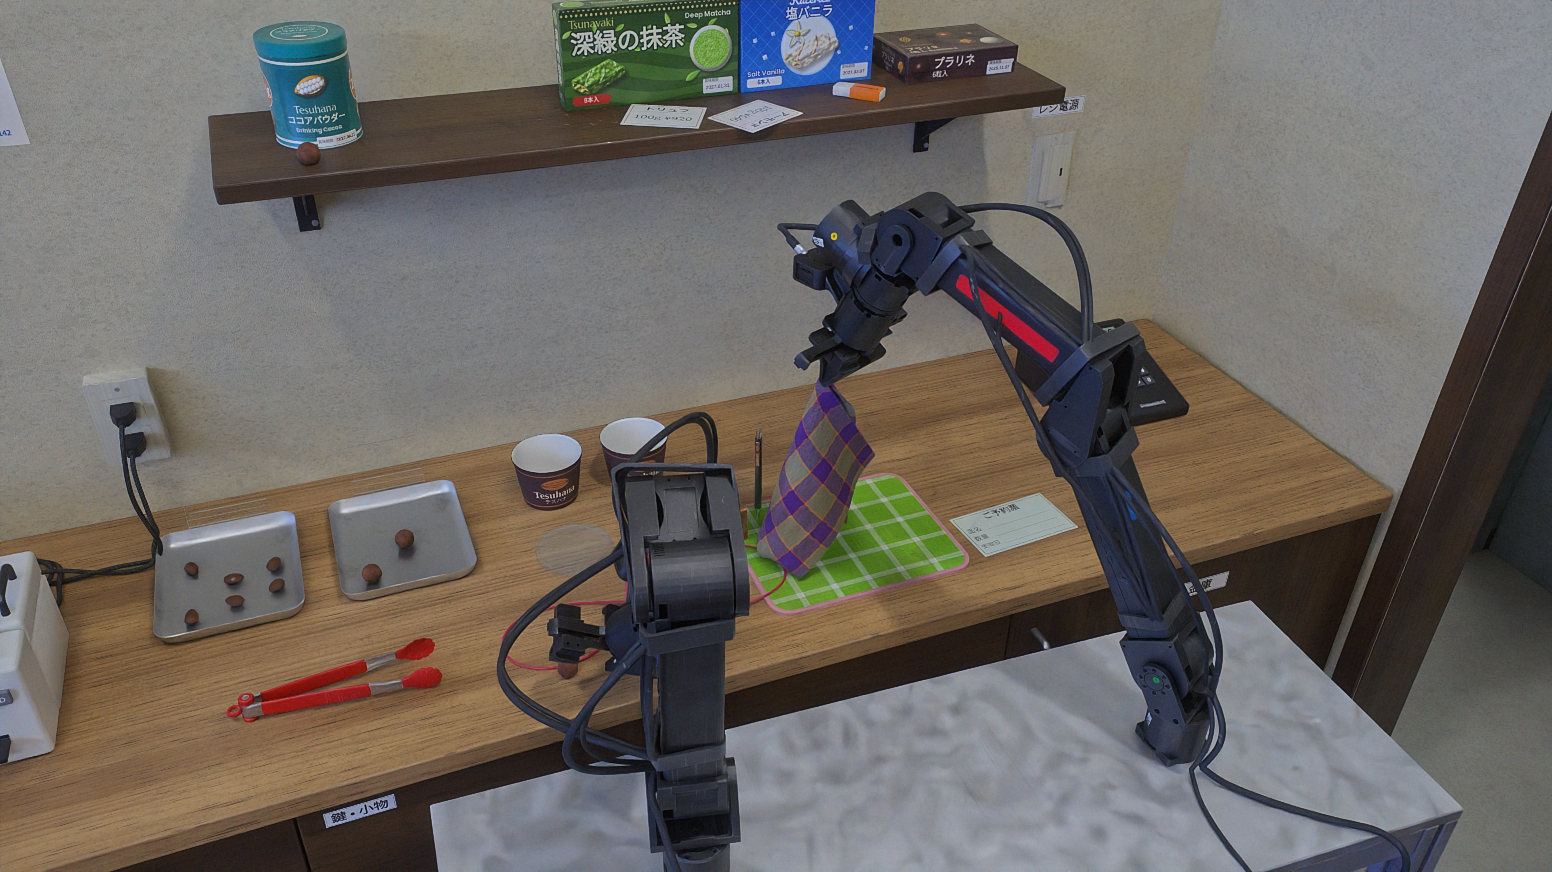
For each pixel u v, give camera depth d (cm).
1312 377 180.3
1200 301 199.8
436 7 140.6
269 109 139.6
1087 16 174.8
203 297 147.8
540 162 132.0
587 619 143.8
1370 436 172.4
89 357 146.6
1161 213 200.1
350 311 155.7
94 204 138.0
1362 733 128.8
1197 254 198.3
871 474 169.9
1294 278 179.8
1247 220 186.4
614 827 116.4
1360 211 166.5
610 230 163.6
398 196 150.3
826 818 117.8
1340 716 130.7
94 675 135.0
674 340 176.7
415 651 137.1
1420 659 186.8
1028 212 118.1
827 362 136.8
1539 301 150.1
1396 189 160.5
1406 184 159.0
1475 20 146.1
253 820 121.0
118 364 148.3
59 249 139.1
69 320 143.5
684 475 95.2
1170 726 122.3
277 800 121.2
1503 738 245.6
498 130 135.9
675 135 136.4
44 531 155.8
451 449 172.0
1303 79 171.3
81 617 142.7
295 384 158.1
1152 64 183.6
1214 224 193.3
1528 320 151.3
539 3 144.7
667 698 96.0
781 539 147.9
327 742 127.4
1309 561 170.8
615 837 115.5
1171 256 204.3
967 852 114.9
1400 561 170.9
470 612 144.4
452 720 130.2
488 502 162.6
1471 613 276.7
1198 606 166.3
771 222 172.5
